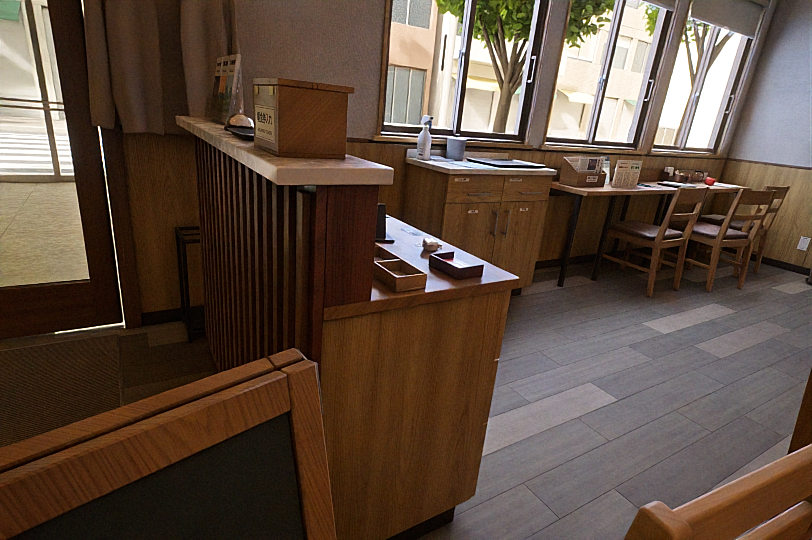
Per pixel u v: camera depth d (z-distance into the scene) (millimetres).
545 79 3070
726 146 4606
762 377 2312
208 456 411
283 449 466
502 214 2661
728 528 432
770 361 2491
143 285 2172
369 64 2399
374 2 2309
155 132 1891
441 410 1119
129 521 369
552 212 3549
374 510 1108
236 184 1209
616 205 3960
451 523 1314
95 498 346
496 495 1426
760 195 3329
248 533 444
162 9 1812
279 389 451
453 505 1279
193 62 1859
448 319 1029
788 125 4245
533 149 3219
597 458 1629
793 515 588
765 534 555
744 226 3865
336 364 904
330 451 971
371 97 2464
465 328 1068
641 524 385
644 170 3951
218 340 1724
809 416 746
